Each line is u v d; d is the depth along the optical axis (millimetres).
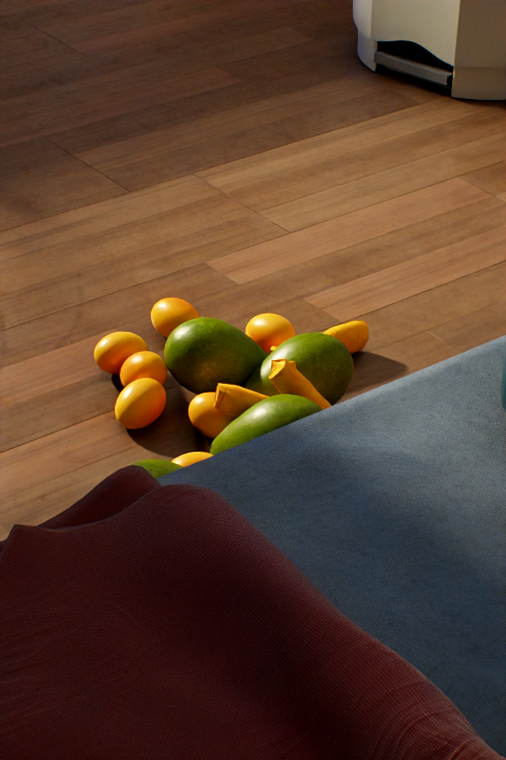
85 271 2017
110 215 2134
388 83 2500
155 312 1884
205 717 731
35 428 1748
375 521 899
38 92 2434
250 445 952
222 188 2205
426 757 680
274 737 723
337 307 1967
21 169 2232
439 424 978
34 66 2510
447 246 2096
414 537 889
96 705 744
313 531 892
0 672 769
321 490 922
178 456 1716
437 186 2230
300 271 2033
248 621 764
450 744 679
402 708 699
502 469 944
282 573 772
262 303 1969
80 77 2482
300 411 1641
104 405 1786
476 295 2000
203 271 2026
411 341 1911
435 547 884
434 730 686
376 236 2111
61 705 743
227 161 2270
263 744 720
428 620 836
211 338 1757
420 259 2067
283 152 2299
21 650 780
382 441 959
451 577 864
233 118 2383
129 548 821
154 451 1722
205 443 1736
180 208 2156
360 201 2188
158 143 2309
